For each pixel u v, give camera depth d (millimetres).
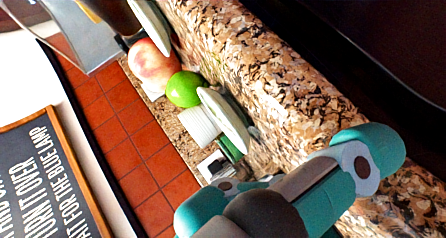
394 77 185
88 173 736
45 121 807
